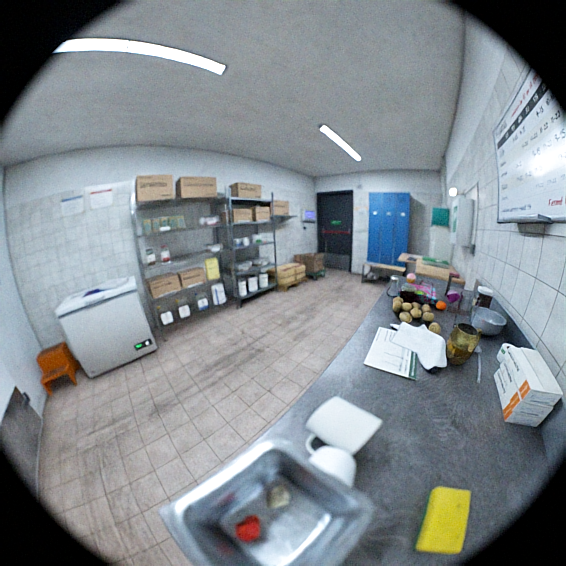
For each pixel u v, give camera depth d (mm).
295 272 3663
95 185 1205
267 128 1810
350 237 4340
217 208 2646
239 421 1050
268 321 2420
